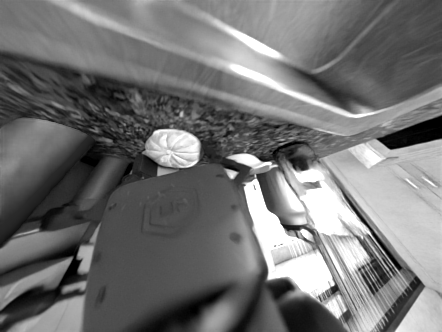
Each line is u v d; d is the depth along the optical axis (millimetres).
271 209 278
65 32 57
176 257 51
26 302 109
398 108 140
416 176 795
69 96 90
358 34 161
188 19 112
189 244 54
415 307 748
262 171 202
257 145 206
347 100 164
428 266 736
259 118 136
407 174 829
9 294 104
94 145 158
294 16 139
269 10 133
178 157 125
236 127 149
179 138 121
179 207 69
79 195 150
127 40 62
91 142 138
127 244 55
